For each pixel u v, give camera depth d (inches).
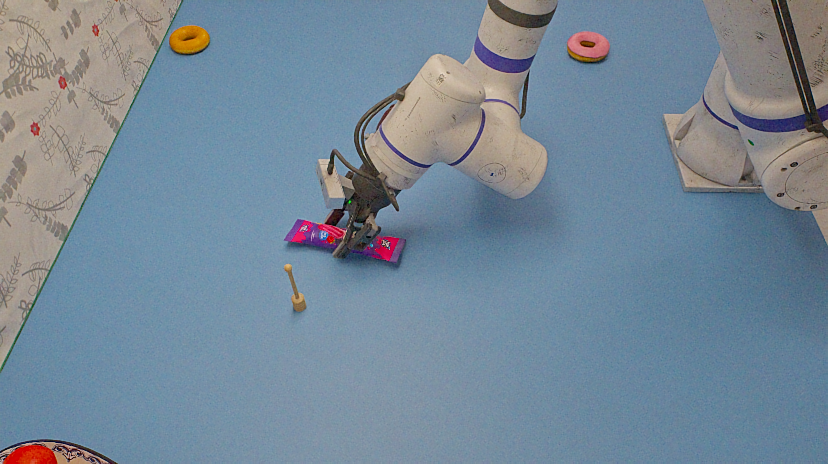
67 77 44.17
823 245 42.62
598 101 52.36
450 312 39.93
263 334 39.23
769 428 34.90
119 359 38.37
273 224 44.79
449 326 39.30
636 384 36.65
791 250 42.42
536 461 34.00
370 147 38.48
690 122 46.62
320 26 60.01
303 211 45.49
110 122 49.90
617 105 52.00
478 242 43.39
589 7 61.02
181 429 35.54
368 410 35.99
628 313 39.62
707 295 40.33
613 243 43.09
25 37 39.76
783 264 41.72
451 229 44.16
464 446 34.58
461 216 44.88
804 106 31.46
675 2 61.20
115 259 43.14
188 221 45.13
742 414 35.42
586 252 42.66
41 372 37.95
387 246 41.99
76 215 45.50
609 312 39.69
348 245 40.49
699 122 45.25
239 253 43.23
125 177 48.00
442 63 35.30
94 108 47.60
